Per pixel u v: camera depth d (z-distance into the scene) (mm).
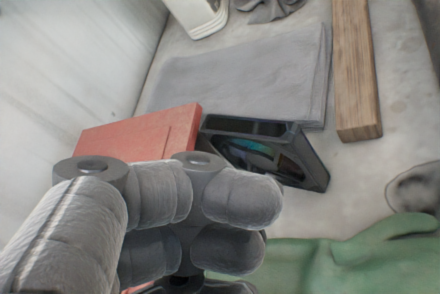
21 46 556
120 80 724
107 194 74
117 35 731
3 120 520
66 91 615
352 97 449
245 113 542
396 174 406
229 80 604
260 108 531
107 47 704
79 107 633
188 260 105
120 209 75
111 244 63
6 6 543
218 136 416
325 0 615
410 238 359
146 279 99
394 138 429
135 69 764
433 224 350
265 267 408
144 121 492
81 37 654
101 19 699
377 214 394
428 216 356
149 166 89
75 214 62
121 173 82
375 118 418
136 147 467
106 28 708
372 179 417
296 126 361
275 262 411
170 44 800
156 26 839
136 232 98
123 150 478
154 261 98
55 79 600
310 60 530
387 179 408
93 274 53
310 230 423
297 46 558
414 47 479
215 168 94
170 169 90
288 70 545
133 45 767
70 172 79
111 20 721
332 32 558
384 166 418
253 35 666
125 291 358
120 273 93
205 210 93
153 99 673
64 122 605
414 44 481
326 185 436
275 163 416
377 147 434
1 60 528
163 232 101
